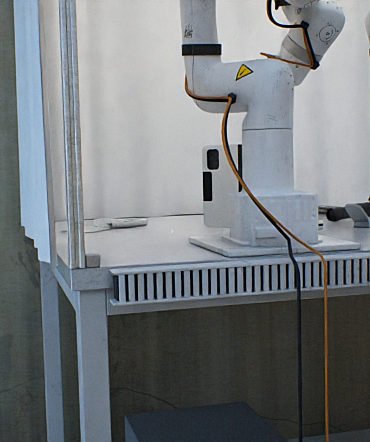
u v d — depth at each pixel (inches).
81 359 37.33
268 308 76.14
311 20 48.28
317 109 74.00
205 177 57.21
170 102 70.28
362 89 74.73
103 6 67.26
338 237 47.69
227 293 37.71
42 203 39.40
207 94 43.90
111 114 68.36
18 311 68.81
